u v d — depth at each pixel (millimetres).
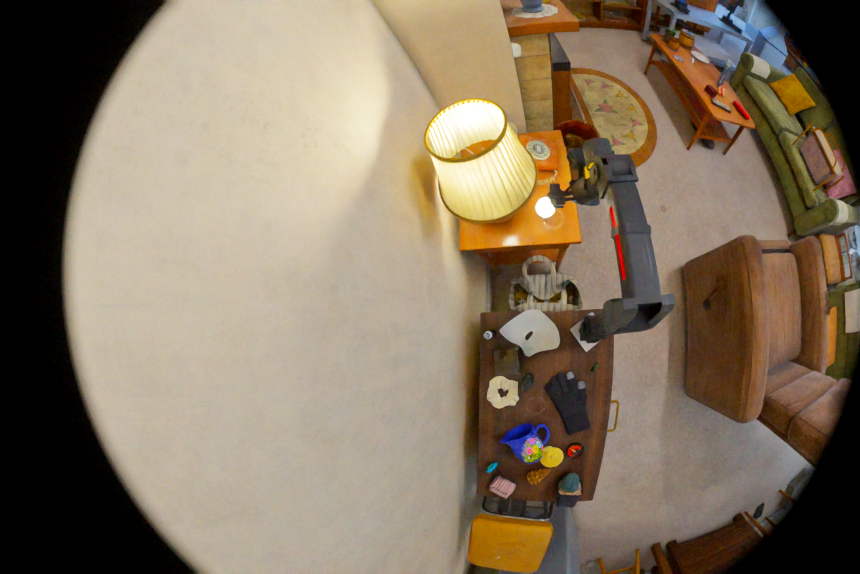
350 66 314
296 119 236
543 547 460
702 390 682
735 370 482
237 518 83
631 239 292
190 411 98
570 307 997
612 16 1289
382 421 391
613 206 318
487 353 772
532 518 556
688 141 1091
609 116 1314
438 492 561
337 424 287
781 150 521
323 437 255
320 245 300
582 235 1268
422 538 415
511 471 655
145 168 64
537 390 697
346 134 337
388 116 453
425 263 623
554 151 760
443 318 718
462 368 862
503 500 873
